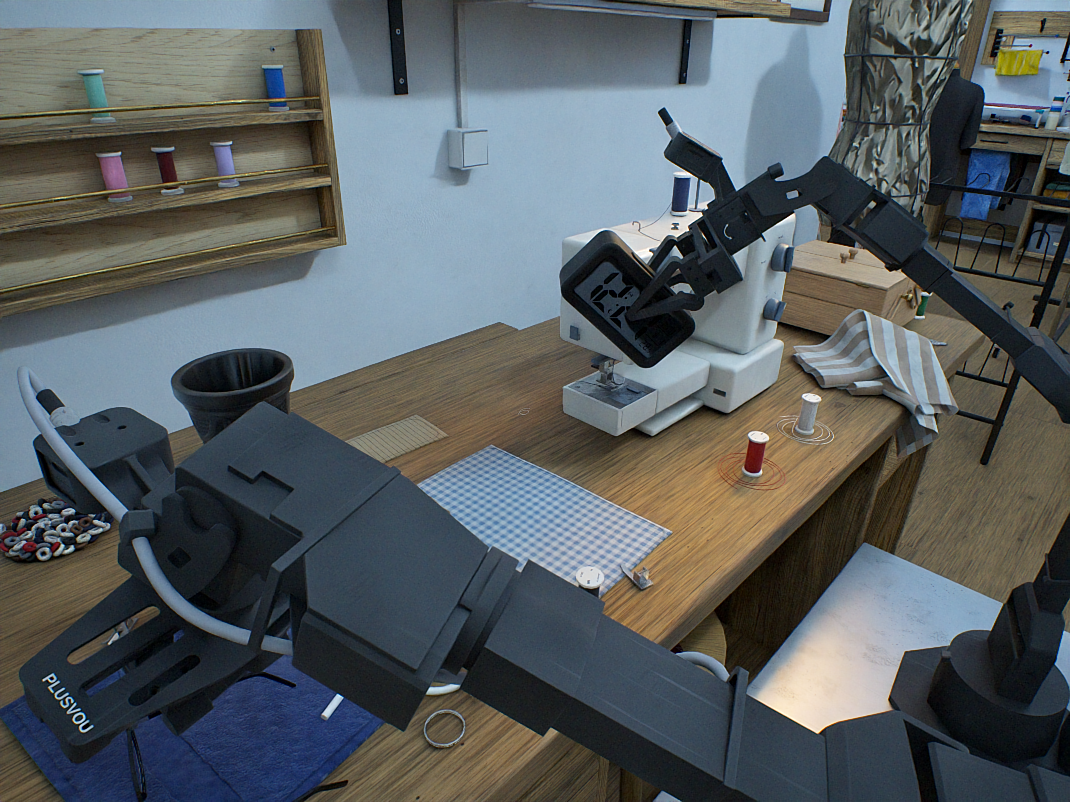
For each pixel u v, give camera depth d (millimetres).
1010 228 4998
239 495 224
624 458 936
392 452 941
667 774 223
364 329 1176
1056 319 2932
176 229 893
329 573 212
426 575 224
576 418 1037
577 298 661
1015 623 731
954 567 1848
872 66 1554
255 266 998
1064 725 748
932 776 252
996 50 4663
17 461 856
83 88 766
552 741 554
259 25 888
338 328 1138
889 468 1322
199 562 242
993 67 4753
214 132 885
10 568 722
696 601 696
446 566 229
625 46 1401
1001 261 4680
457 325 1330
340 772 523
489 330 1357
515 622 230
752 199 612
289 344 1082
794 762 233
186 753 530
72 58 749
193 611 229
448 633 215
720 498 854
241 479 229
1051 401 568
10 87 718
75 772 512
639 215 1634
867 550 1056
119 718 266
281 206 985
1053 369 566
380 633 203
